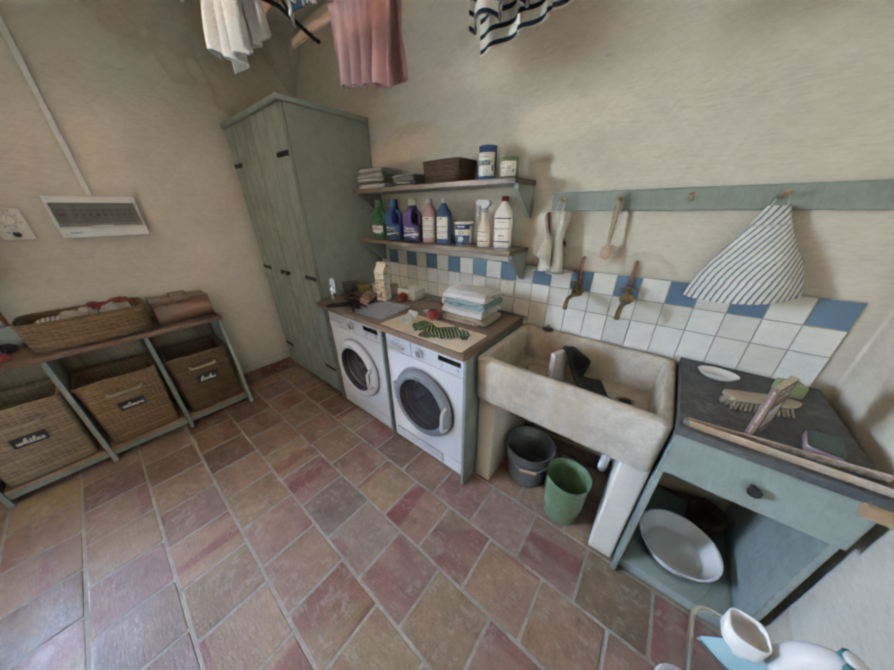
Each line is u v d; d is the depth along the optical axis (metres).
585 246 1.336
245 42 0.769
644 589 1.180
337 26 1.020
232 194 2.157
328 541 1.363
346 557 1.298
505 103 1.338
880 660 0.602
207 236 2.108
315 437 1.985
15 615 1.121
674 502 1.425
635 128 1.084
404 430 1.921
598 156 1.186
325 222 1.861
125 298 1.753
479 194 1.581
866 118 0.782
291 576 1.233
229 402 2.239
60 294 1.659
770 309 1.019
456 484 1.637
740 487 0.809
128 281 1.857
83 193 1.628
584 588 1.185
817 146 0.846
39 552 1.329
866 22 0.736
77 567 1.271
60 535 1.398
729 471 0.812
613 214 1.175
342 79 1.069
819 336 0.968
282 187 1.774
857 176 0.822
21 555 1.318
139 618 1.110
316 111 1.645
